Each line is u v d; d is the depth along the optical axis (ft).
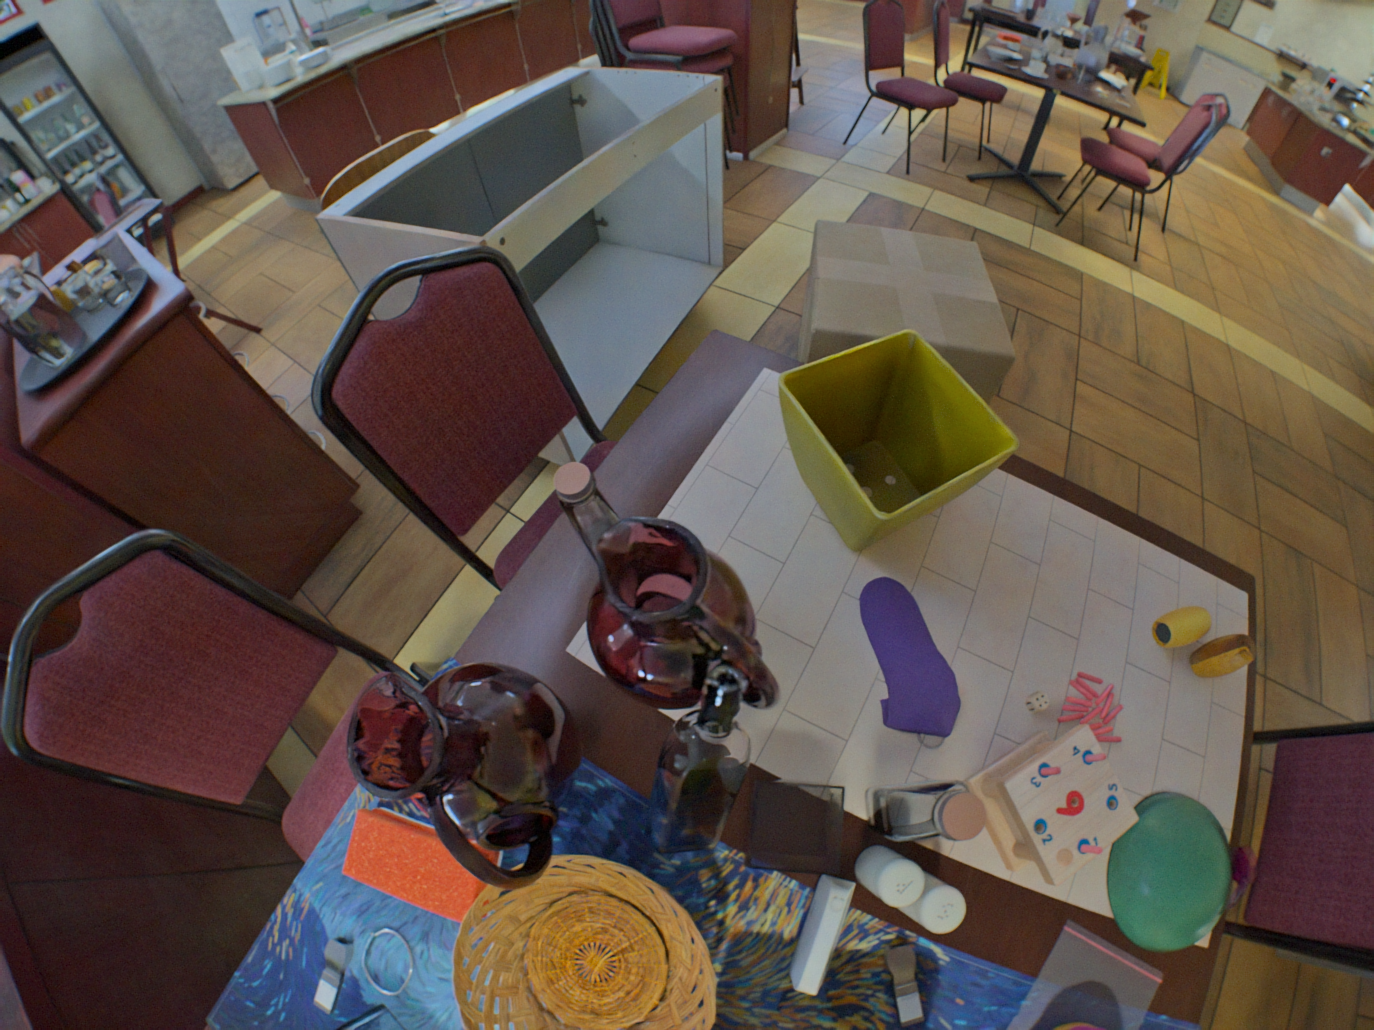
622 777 1.485
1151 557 1.880
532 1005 0.986
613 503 2.044
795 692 1.643
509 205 4.658
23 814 1.023
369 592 4.267
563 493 1.485
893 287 4.009
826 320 3.762
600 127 4.944
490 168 4.208
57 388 1.894
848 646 1.728
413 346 2.153
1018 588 1.829
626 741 1.550
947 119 8.562
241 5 8.931
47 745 1.018
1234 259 8.201
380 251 2.892
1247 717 1.460
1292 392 5.941
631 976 1.070
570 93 4.675
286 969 0.997
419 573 4.398
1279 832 1.621
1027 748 1.453
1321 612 3.951
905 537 1.959
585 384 4.947
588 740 1.547
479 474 2.726
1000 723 1.554
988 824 1.341
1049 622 1.748
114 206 4.630
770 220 7.630
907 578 1.865
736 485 2.088
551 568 1.886
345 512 4.519
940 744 1.520
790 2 7.335
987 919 1.202
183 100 7.933
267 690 1.968
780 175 8.552
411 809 1.372
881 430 2.165
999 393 5.657
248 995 0.914
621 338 5.304
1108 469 5.069
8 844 0.870
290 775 3.267
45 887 0.887
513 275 2.543
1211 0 13.783
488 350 2.521
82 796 1.387
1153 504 4.811
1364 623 3.805
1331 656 3.657
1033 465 2.150
